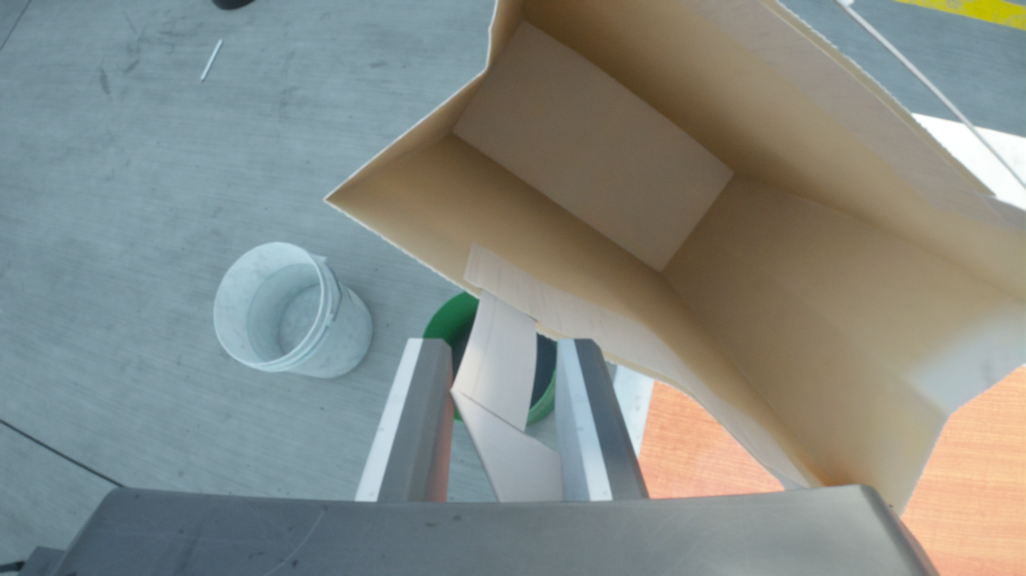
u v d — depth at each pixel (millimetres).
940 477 473
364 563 54
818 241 322
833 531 58
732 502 62
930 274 232
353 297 1327
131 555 52
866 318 243
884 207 247
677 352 247
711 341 362
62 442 1459
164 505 59
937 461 477
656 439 527
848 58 137
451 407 123
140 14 1961
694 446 520
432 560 55
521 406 124
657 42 252
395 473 81
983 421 479
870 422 213
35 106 1929
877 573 52
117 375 1492
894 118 152
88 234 1667
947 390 179
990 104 1326
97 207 1693
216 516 58
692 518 60
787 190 384
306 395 1383
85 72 1922
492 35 167
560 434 120
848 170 240
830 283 284
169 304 1530
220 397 1419
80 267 1633
